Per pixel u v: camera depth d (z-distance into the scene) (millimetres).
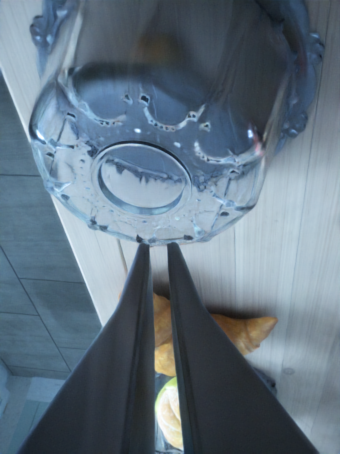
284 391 529
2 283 2220
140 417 102
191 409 91
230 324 419
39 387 2928
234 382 95
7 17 257
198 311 113
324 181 303
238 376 96
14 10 253
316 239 343
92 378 98
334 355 456
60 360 2739
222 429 87
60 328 2452
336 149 284
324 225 332
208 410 90
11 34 264
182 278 123
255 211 333
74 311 2301
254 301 412
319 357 463
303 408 554
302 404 546
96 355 103
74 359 2698
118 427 88
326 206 318
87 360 102
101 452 84
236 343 412
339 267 362
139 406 101
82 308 2268
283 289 393
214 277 397
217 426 87
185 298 117
